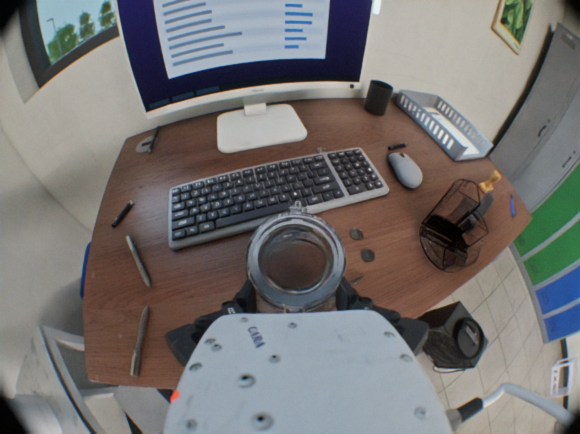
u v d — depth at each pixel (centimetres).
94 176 54.1
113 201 36.2
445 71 60.8
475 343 53.2
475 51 50.7
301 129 49.6
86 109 35.3
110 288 25.8
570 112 34.6
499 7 25.7
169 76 30.6
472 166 50.5
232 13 25.2
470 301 93.5
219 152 45.4
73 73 24.5
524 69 55.2
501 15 28.9
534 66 50.7
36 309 26.1
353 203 38.8
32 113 21.3
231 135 47.3
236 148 44.7
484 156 54.2
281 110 54.9
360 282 30.2
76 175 49.0
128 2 14.6
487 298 93.3
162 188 38.8
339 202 37.1
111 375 17.4
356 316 9.9
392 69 58.7
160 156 44.6
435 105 70.5
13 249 21.4
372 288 29.7
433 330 68.4
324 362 6.2
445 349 64.1
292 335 8.1
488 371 65.0
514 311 84.6
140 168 42.1
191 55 29.2
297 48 34.6
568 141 44.3
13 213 23.1
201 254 31.4
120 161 43.8
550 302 65.1
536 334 68.4
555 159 59.9
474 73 61.7
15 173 23.7
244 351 6.9
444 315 68.8
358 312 10.4
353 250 33.3
